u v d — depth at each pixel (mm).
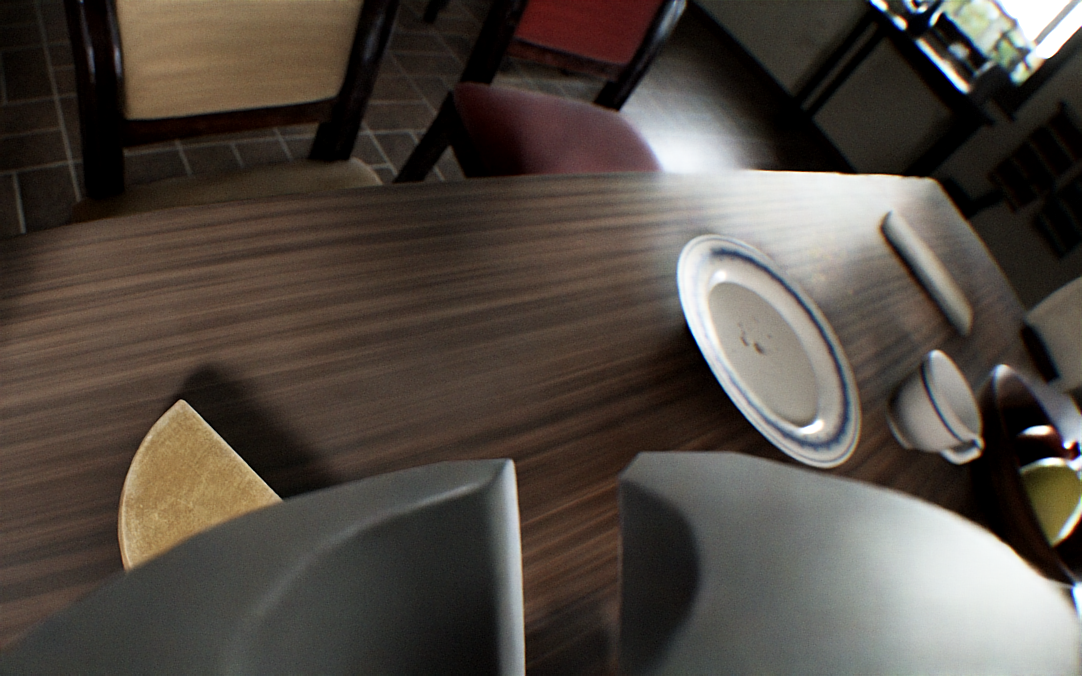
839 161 2360
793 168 2217
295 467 288
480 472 80
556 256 391
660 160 1899
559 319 364
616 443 328
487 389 328
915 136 1947
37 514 256
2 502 256
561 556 289
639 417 340
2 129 1393
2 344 290
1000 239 1677
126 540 233
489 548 72
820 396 376
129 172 1386
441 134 1133
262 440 291
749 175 525
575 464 316
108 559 253
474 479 74
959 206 1672
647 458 74
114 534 259
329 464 291
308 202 369
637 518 57
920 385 361
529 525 294
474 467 86
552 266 385
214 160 1450
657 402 349
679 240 435
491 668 74
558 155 934
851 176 623
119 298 314
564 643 268
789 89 2506
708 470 61
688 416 349
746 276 412
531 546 289
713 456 70
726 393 366
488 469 82
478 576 70
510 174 895
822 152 2436
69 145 1399
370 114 1652
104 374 292
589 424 330
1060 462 302
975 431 338
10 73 1499
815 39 2267
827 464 330
